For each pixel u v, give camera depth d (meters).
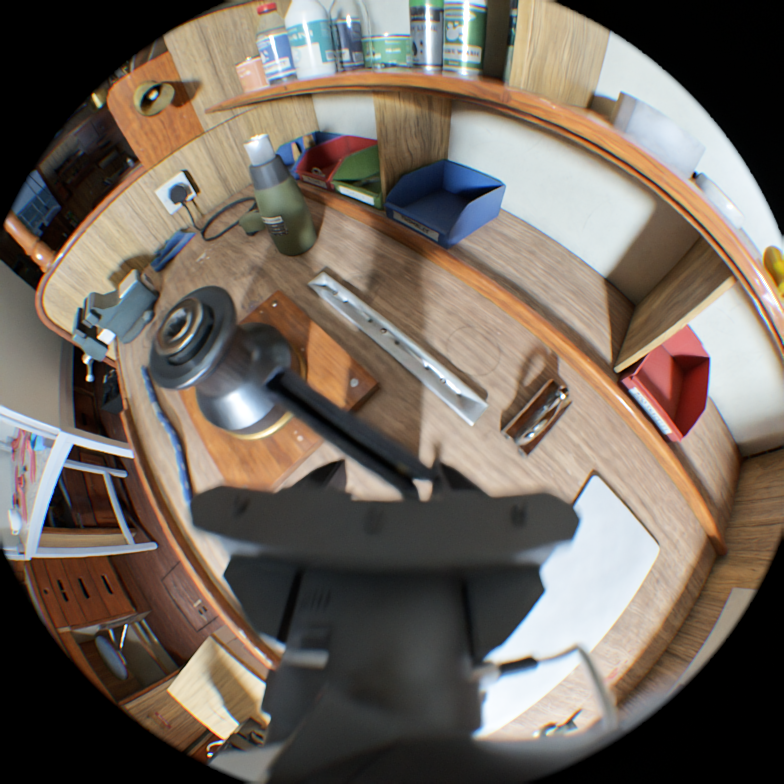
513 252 0.389
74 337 0.260
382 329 0.334
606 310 0.343
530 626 0.201
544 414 0.249
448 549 0.051
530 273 0.371
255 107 0.363
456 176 0.413
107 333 0.345
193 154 0.366
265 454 0.276
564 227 0.364
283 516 0.060
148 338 0.383
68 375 0.421
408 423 0.302
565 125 0.080
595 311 0.343
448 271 0.372
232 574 0.067
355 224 0.430
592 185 0.260
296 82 0.152
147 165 0.288
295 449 0.276
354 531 0.057
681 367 0.292
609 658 0.155
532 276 0.369
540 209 0.373
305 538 0.054
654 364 0.301
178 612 0.851
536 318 0.309
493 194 0.353
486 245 0.396
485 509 0.061
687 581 0.168
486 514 0.059
